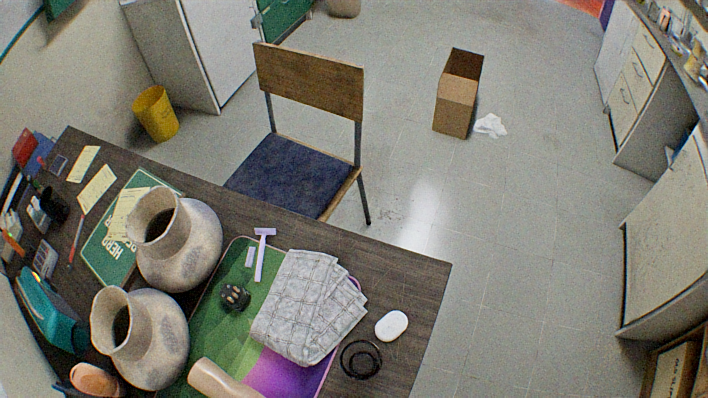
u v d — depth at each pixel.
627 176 1.611
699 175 0.721
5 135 0.797
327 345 0.514
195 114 2.000
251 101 2.026
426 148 1.749
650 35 1.130
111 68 1.513
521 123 1.848
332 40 2.396
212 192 0.714
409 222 1.510
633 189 1.556
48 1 0.699
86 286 0.575
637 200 1.512
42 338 0.468
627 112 1.488
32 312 0.370
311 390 0.483
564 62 2.260
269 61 0.967
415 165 1.688
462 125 1.698
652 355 0.972
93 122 1.514
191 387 0.474
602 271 1.306
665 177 1.004
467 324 1.239
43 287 0.438
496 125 1.802
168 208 0.573
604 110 1.899
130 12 1.397
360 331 0.543
